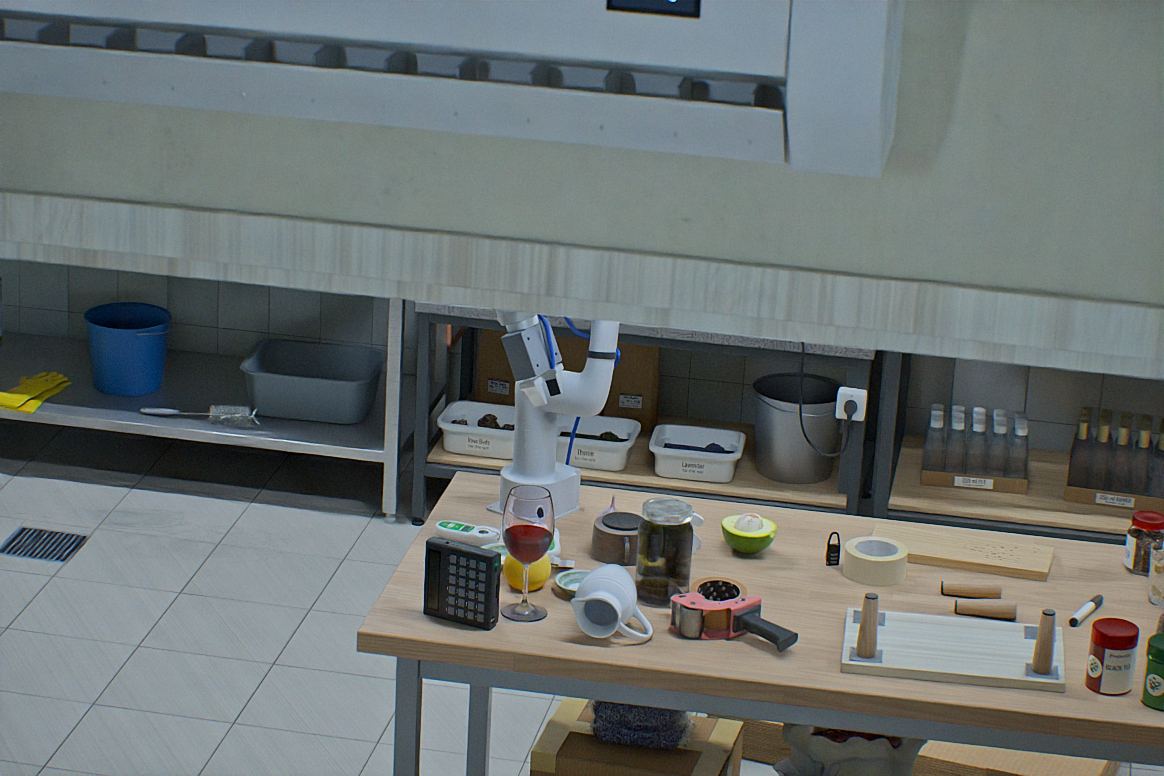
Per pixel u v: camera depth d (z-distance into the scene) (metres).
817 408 7.643
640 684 5.000
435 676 5.126
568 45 2.189
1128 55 2.318
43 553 7.508
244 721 6.655
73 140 2.502
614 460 7.738
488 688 5.848
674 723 5.587
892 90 2.285
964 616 5.253
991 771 6.382
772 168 2.400
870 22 2.135
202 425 7.867
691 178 2.415
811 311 2.420
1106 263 2.375
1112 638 4.928
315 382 7.882
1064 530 7.507
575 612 5.052
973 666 5.007
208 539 7.649
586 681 5.077
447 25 2.196
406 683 5.135
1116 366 2.396
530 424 5.536
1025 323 2.390
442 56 2.343
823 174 2.394
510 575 5.249
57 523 7.696
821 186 2.398
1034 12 2.321
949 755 6.434
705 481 7.717
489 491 5.713
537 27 2.182
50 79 2.333
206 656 6.972
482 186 2.450
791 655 5.060
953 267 2.399
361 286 2.493
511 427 7.814
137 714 6.657
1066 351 2.400
